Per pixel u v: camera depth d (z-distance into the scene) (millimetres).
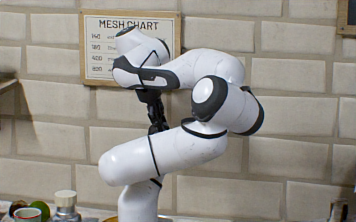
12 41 2953
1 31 2951
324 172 2777
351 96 2700
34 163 3037
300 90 2733
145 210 2412
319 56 2697
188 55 2368
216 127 2228
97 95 2916
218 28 2753
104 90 2905
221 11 2739
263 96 2772
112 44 2836
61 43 2908
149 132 2746
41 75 2954
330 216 2639
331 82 2706
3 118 3029
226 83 2200
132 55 2504
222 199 2887
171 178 2918
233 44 2753
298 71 2722
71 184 3021
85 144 2972
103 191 2991
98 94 2914
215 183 2880
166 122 2770
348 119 2714
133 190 2445
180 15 2756
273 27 2711
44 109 2978
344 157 2746
